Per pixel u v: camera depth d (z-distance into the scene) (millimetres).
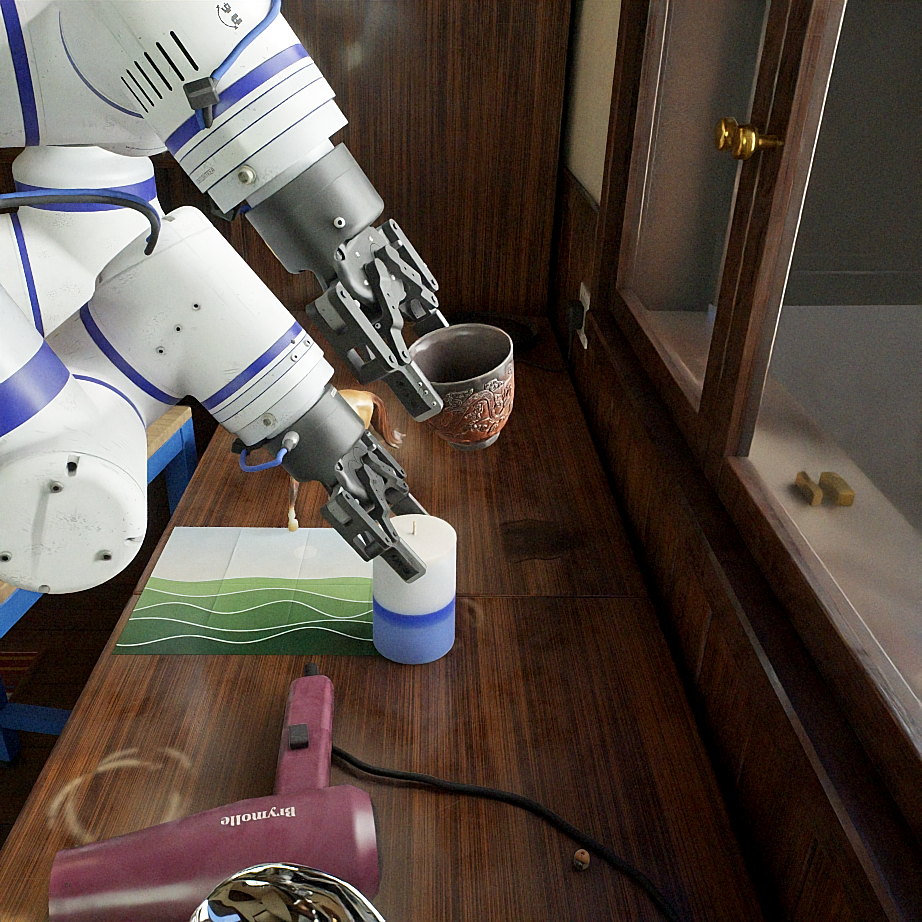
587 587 873
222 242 643
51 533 503
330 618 814
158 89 460
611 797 641
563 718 710
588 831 613
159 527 2315
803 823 548
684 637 804
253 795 631
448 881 574
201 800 625
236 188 486
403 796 635
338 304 489
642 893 572
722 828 620
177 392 655
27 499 489
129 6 438
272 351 640
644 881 574
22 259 980
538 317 1633
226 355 629
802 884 555
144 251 600
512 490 1043
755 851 626
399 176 1540
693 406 835
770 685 561
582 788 647
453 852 594
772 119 646
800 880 555
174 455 1178
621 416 1079
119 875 501
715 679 718
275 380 641
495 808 628
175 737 677
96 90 520
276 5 470
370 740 682
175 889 500
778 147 634
